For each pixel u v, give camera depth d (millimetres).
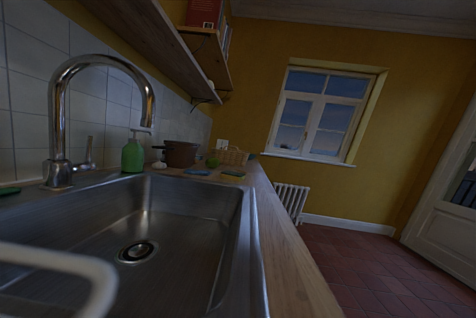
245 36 1552
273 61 1578
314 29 1498
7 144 308
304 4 1386
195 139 1338
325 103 1769
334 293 957
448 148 1475
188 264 338
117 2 352
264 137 1736
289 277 181
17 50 292
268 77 1611
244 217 312
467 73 1479
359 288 1022
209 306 258
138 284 279
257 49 1567
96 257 324
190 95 1043
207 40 796
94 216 382
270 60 1578
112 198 427
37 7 303
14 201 259
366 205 1806
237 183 582
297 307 147
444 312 928
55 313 117
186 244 401
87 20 394
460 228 1288
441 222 1413
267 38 1542
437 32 1419
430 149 1635
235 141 1768
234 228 334
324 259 1257
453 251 1300
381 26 1435
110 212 427
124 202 473
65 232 323
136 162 524
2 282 244
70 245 337
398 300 968
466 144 1371
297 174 1792
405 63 1499
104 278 55
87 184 373
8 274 249
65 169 327
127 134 598
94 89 442
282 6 1423
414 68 1502
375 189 1762
